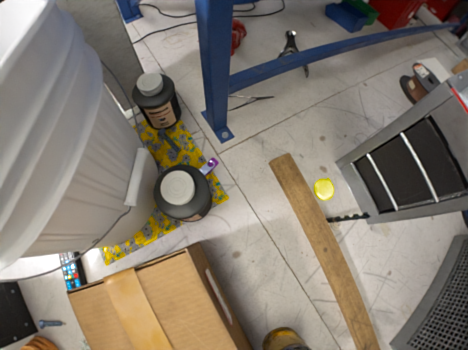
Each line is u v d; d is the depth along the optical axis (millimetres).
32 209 110
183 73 498
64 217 150
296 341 257
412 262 350
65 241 174
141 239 368
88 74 151
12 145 79
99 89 154
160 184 298
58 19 99
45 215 119
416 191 244
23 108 81
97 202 192
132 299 204
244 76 330
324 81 502
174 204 288
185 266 221
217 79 282
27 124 84
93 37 249
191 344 191
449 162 174
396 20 589
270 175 414
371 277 345
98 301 202
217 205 393
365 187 357
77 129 136
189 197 270
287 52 518
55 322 291
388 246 365
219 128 433
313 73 510
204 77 295
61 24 104
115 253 357
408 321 298
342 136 448
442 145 179
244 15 598
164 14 592
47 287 323
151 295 209
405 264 350
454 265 309
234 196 399
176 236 373
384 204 326
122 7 537
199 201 292
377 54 571
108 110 192
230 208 392
